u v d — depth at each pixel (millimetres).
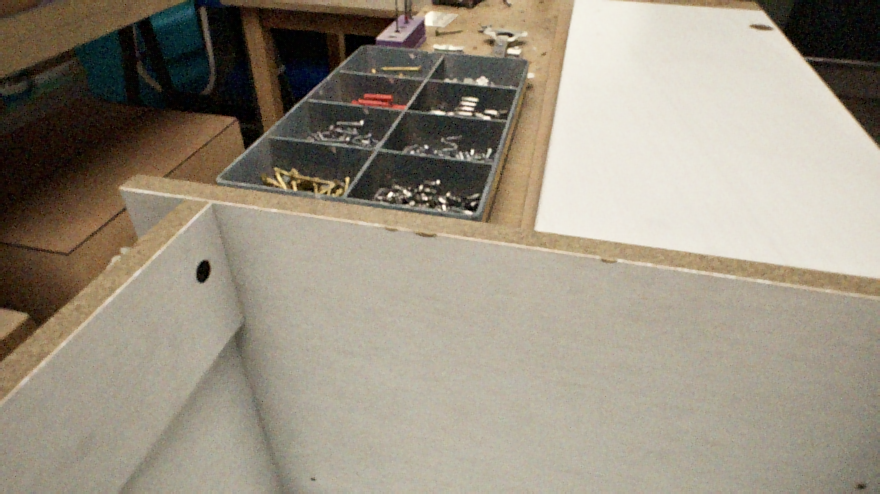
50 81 2792
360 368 403
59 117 1602
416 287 344
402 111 527
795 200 441
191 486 385
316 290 366
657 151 504
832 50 3132
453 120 521
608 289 312
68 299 1192
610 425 378
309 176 494
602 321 327
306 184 466
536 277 319
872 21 3010
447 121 523
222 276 363
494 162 442
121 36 1796
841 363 306
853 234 405
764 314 299
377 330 375
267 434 486
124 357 285
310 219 331
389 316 365
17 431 230
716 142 520
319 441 473
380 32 1334
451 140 534
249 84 2429
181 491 374
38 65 2799
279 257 356
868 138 531
